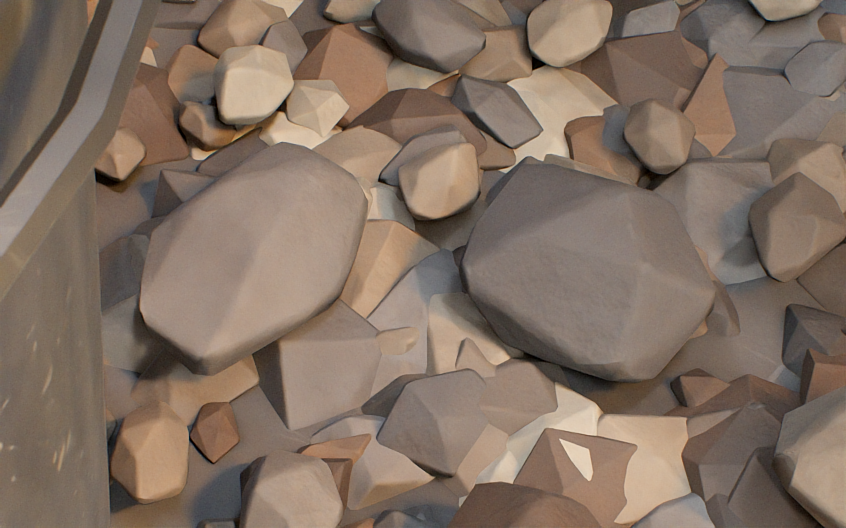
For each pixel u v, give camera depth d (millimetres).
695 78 455
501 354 406
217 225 400
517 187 407
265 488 375
